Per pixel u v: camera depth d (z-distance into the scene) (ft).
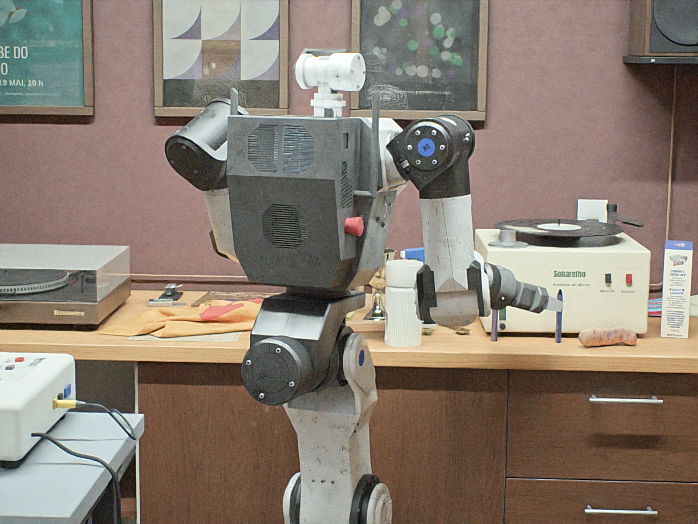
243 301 10.002
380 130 7.359
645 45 9.973
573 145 10.901
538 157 10.931
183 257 11.215
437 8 10.735
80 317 9.567
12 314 9.589
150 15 10.899
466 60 10.791
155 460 9.388
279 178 7.138
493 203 11.011
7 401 5.787
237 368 9.250
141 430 6.704
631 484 9.245
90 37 10.874
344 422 7.922
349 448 7.975
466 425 9.235
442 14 10.741
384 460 9.305
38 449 6.153
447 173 7.305
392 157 7.386
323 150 7.028
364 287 11.180
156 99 10.930
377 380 9.214
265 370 7.205
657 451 9.197
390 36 10.790
